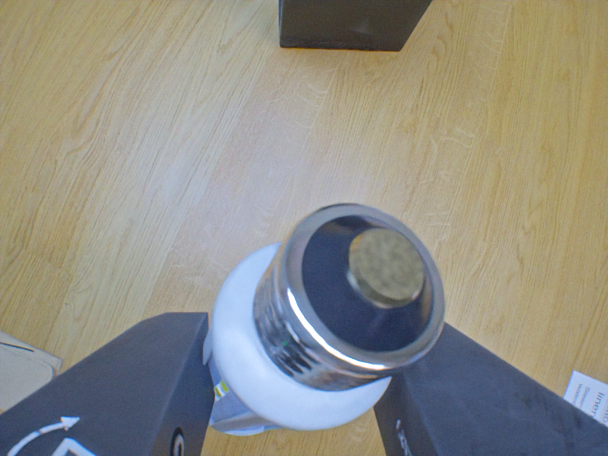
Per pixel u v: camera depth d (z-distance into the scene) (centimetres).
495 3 34.7
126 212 28.9
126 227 28.8
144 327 8.3
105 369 6.7
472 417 5.7
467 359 7.3
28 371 25.2
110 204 28.9
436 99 32.5
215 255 29.2
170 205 29.3
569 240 32.2
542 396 6.0
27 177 28.4
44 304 27.4
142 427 5.3
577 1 36.1
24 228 27.9
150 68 30.5
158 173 29.5
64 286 27.7
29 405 5.4
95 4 30.8
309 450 27.9
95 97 29.8
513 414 5.6
